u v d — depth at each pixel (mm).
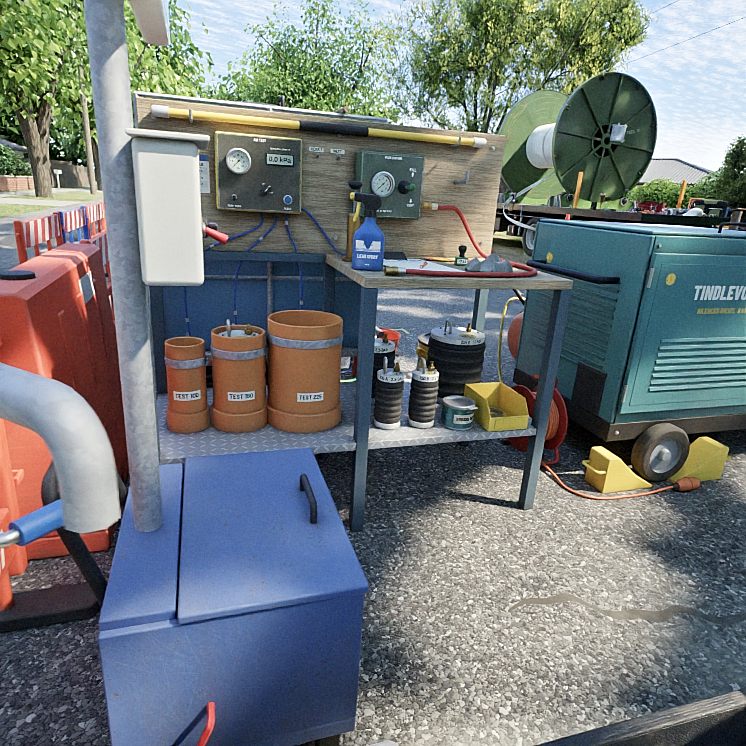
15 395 235
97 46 738
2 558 1293
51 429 227
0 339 1300
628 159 10782
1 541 364
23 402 232
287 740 948
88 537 1582
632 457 2195
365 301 1531
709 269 2007
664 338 2052
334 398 1763
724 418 2326
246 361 1639
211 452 1563
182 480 1171
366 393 1627
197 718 874
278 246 1940
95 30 732
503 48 20480
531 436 1899
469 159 2042
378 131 1884
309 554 949
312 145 1864
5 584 1315
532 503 1970
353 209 1788
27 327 1359
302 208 1897
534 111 12013
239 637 847
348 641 916
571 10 19117
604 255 2138
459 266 1879
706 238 1986
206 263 2065
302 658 898
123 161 790
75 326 1783
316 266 2192
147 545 952
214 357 1654
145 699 833
